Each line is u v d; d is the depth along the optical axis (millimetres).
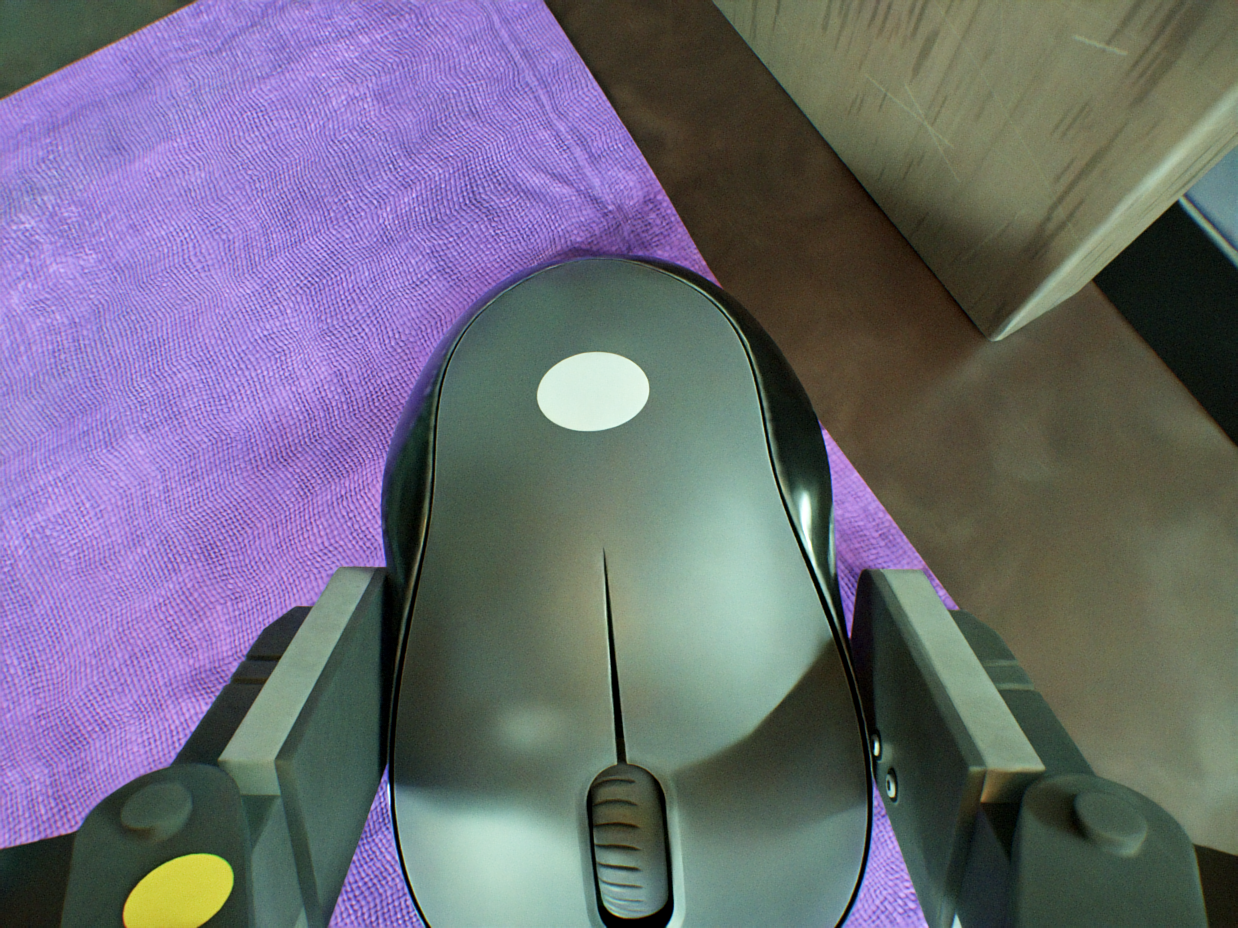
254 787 77
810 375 135
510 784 91
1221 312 145
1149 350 134
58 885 69
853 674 100
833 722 96
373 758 100
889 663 97
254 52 156
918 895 87
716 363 101
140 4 161
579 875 91
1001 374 134
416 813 98
